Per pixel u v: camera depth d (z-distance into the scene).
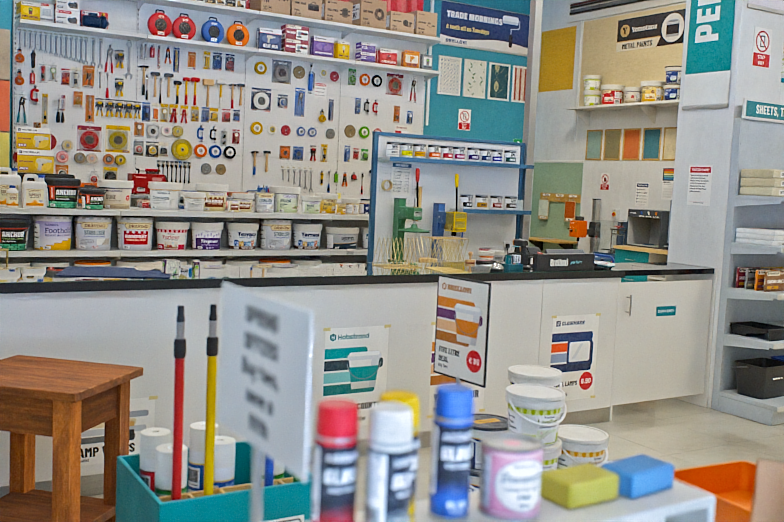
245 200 8.141
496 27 12.154
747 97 6.328
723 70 6.327
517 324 5.462
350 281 4.781
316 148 10.827
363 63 10.637
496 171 8.010
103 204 7.572
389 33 10.843
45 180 7.322
